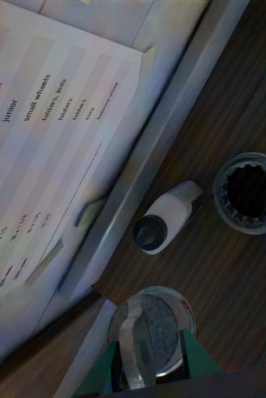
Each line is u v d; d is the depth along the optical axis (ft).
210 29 1.334
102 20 0.868
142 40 1.071
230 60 1.518
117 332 0.779
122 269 1.617
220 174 1.444
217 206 1.446
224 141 1.522
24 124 0.799
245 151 1.504
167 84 1.397
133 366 0.662
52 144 0.926
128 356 0.666
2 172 0.818
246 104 1.503
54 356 1.665
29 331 1.458
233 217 1.457
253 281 1.497
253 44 1.498
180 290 1.561
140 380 0.662
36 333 1.535
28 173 0.902
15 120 0.769
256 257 1.494
